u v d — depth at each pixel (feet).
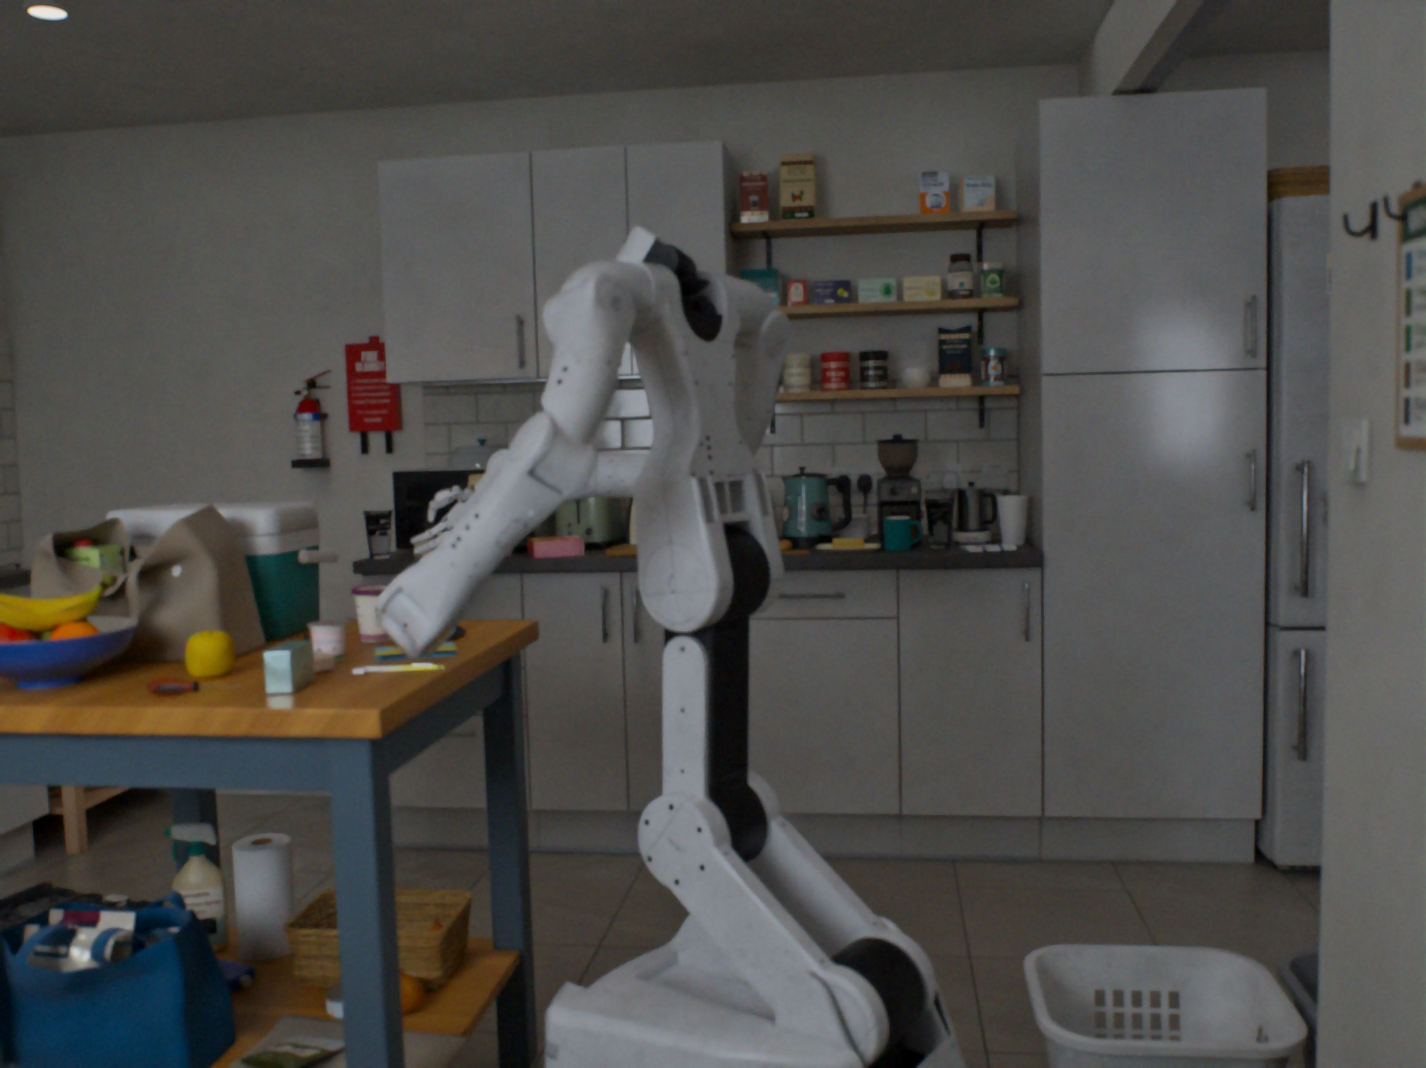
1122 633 11.144
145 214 14.103
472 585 5.507
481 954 7.893
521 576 11.891
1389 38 4.971
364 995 5.704
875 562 11.263
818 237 13.097
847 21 11.135
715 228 12.188
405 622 5.557
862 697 11.513
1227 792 11.132
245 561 7.170
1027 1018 8.520
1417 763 4.841
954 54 12.205
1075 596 11.174
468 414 13.751
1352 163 5.403
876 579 11.405
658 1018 6.087
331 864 12.020
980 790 11.434
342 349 13.912
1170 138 10.741
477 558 5.412
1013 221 12.409
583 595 11.795
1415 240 4.690
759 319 6.882
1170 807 11.212
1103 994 8.841
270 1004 7.238
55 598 6.449
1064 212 10.914
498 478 5.353
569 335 5.537
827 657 11.526
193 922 6.597
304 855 12.301
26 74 11.906
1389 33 4.969
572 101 13.332
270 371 14.050
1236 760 11.098
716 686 6.365
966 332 12.511
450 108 13.520
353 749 5.610
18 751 5.902
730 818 6.395
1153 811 11.235
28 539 14.641
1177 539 11.012
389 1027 5.750
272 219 13.900
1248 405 10.836
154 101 13.029
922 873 11.385
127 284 14.203
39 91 12.493
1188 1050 6.334
